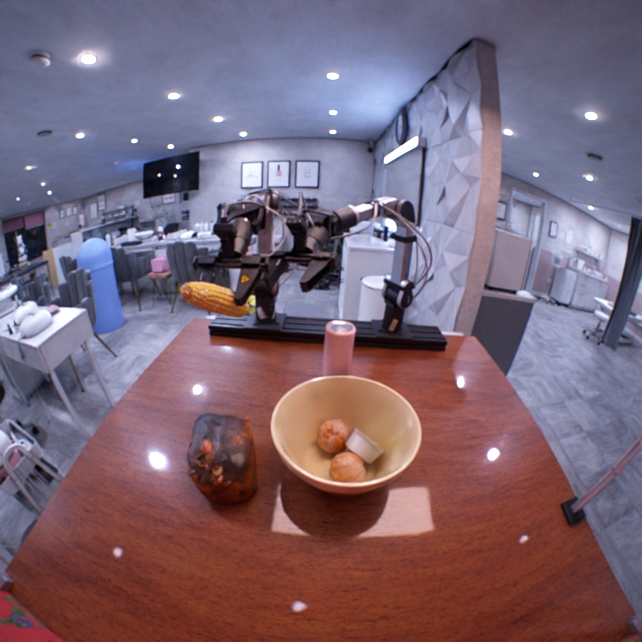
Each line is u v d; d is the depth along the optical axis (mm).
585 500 246
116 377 1770
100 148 2110
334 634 180
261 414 601
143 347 2206
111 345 2175
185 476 421
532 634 105
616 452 958
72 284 1684
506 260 1241
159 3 347
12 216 3556
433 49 768
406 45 798
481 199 971
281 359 808
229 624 180
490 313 1380
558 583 158
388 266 2216
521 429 531
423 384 720
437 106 1196
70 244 4175
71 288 1691
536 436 498
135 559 234
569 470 1013
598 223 3437
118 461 407
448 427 569
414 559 293
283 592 246
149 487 377
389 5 483
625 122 473
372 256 2186
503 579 211
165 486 389
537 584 175
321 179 3896
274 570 281
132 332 2437
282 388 690
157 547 271
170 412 568
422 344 881
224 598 220
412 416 442
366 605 225
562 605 122
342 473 402
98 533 246
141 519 309
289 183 3927
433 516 366
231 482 360
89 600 131
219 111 2048
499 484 401
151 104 1418
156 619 152
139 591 184
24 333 803
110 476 367
